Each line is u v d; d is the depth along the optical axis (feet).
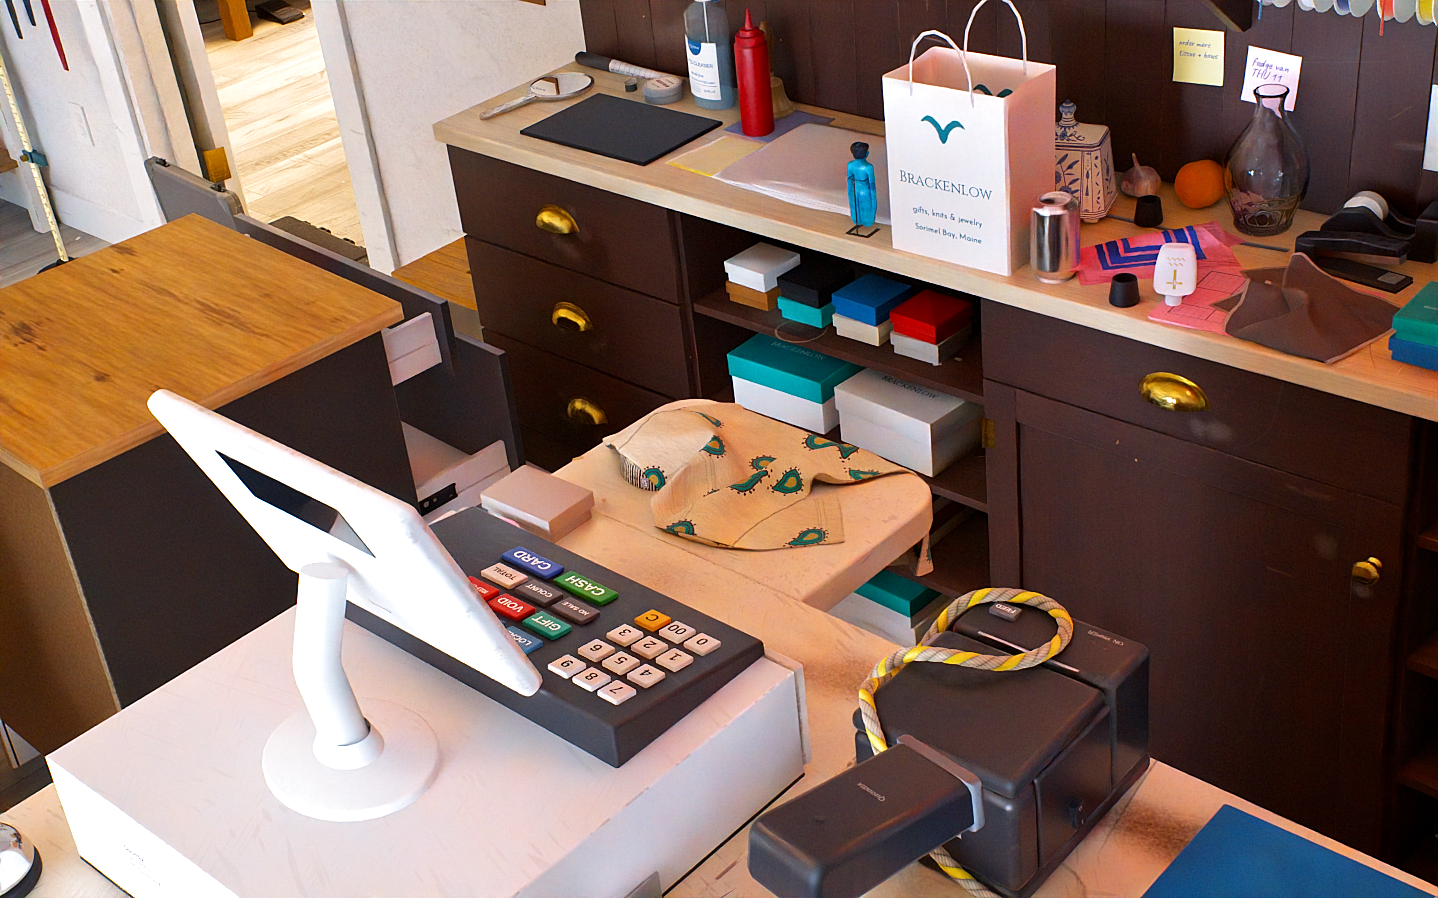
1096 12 9.117
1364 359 7.628
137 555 8.908
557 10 11.856
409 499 9.965
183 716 4.907
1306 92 8.559
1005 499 9.223
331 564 4.472
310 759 4.627
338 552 4.427
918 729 4.452
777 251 10.248
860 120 10.407
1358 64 8.340
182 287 9.958
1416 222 8.189
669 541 5.977
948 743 4.399
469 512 5.494
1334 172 8.637
